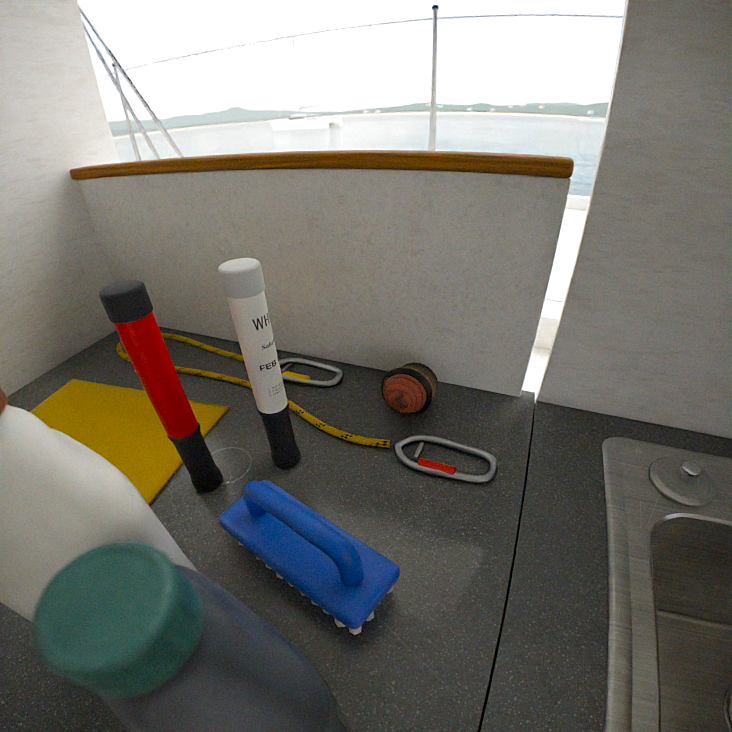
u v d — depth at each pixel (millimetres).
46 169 521
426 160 366
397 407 450
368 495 385
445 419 472
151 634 82
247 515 318
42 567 131
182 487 398
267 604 297
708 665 362
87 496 152
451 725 222
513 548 329
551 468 401
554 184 343
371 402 504
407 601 296
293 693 114
